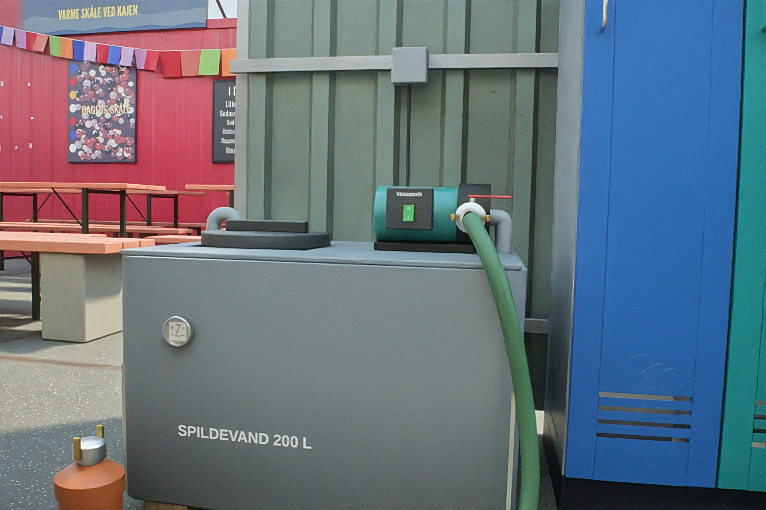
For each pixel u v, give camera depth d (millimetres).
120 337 2947
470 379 1093
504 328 1039
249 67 1854
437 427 1109
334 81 1852
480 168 1797
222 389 1178
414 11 1801
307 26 1860
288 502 1170
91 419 1804
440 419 1107
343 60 1802
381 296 1112
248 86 1905
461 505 1111
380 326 1116
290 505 1170
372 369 1123
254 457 1176
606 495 1260
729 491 1215
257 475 1177
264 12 1855
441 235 1336
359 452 1138
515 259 1182
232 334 1167
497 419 1090
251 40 1868
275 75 1888
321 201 1862
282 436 1163
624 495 1253
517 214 1763
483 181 1798
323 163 1853
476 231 1072
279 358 1154
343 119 1859
